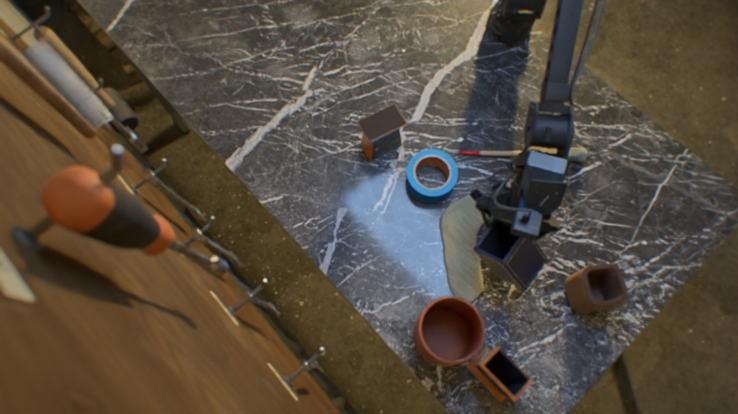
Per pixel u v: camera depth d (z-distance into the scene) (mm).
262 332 881
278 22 1324
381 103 1247
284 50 1297
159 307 400
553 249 1128
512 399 925
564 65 846
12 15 1700
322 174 1186
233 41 1305
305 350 1792
